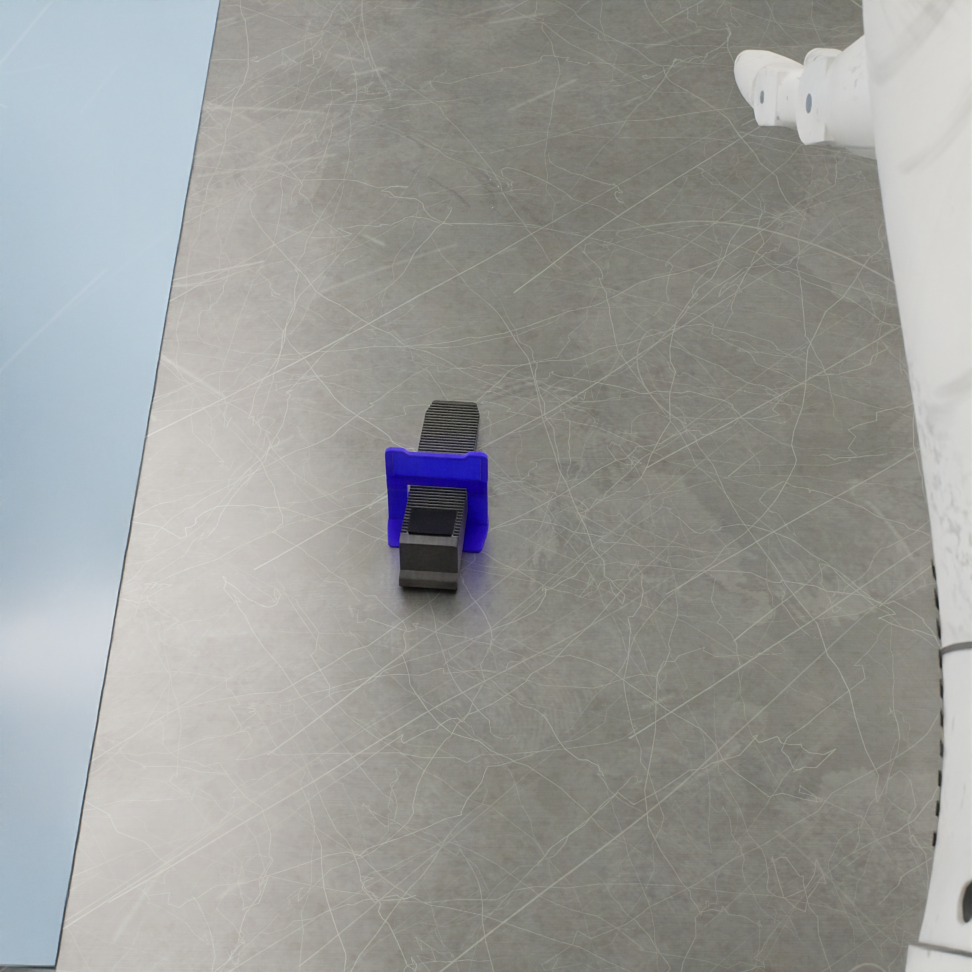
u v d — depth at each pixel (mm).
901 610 679
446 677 663
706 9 885
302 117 842
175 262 787
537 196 810
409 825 628
